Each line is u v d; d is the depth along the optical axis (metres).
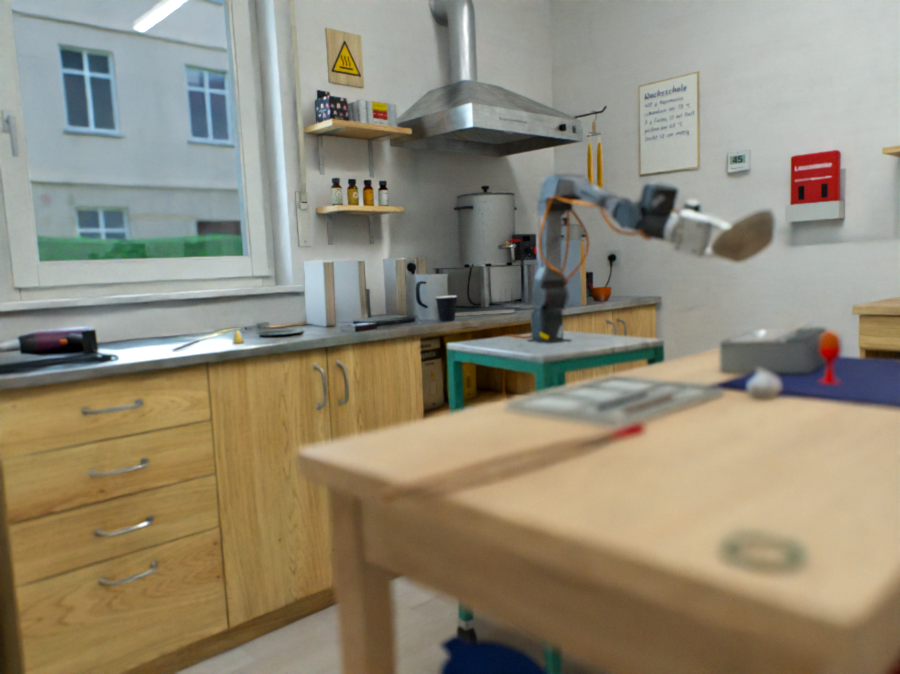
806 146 2.995
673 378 1.448
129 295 2.459
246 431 2.066
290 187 2.846
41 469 1.708
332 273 2.611
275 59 2.788
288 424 2.160
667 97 3.416
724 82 3.217
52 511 1.729
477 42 3.508
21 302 2.204
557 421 1.113
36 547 1.710
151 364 1.851
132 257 9.580
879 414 1.067
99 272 2.481
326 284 2.600
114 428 1.817
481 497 0.772
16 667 1.776
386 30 3.129
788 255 3.095
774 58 3.051
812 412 1.099
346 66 2.987
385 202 3.040
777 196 3.102
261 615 2.188
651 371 1.545
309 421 2.210
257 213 2.875
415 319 2.772
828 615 0.499
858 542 0.614
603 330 3.252
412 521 0.896
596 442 0.951
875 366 1.457
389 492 0.786
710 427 1.033
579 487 0.791
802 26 2.958
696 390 1.271
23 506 1.686
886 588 0.533
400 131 2.957
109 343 2.327
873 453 0.871
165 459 1.910
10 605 1.748
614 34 3.597
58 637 1.754
